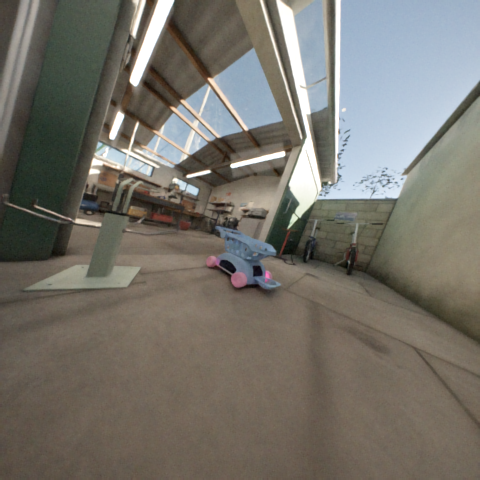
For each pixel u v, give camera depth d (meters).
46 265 0.439
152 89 2.266
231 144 3.291
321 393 0.225
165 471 0.127
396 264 1.487
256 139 2.752
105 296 0.351
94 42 0.410
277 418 0.182
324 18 1.002
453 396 0.273
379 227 2.546
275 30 0.947
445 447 0.189
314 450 0.160
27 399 0.152
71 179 0.484
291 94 1.324
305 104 1.586
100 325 0.264
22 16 0.171
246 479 0.132
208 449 0.144
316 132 2.093
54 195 0.442
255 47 1.015
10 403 0.147
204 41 1.444
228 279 0.661
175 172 4.743
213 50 1.482
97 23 0.404
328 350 0.327
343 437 0.177
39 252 0.455
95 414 0.152
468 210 0.850
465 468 0.172
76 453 0.126
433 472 0.163
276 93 1.301
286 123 1.604
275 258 1.817
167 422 0.157
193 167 4.617
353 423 0.194
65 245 0.534
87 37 0.399
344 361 0.304
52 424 0.139
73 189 0.506
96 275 0.422
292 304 0.536
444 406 0.248
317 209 3.280
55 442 0.130
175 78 2.028
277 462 0.146
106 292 0.368
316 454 0.157
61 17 0.362
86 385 0.174
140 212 2.872
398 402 0.238
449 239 0.903
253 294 0.552
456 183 1.065
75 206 0.522
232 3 1.116
